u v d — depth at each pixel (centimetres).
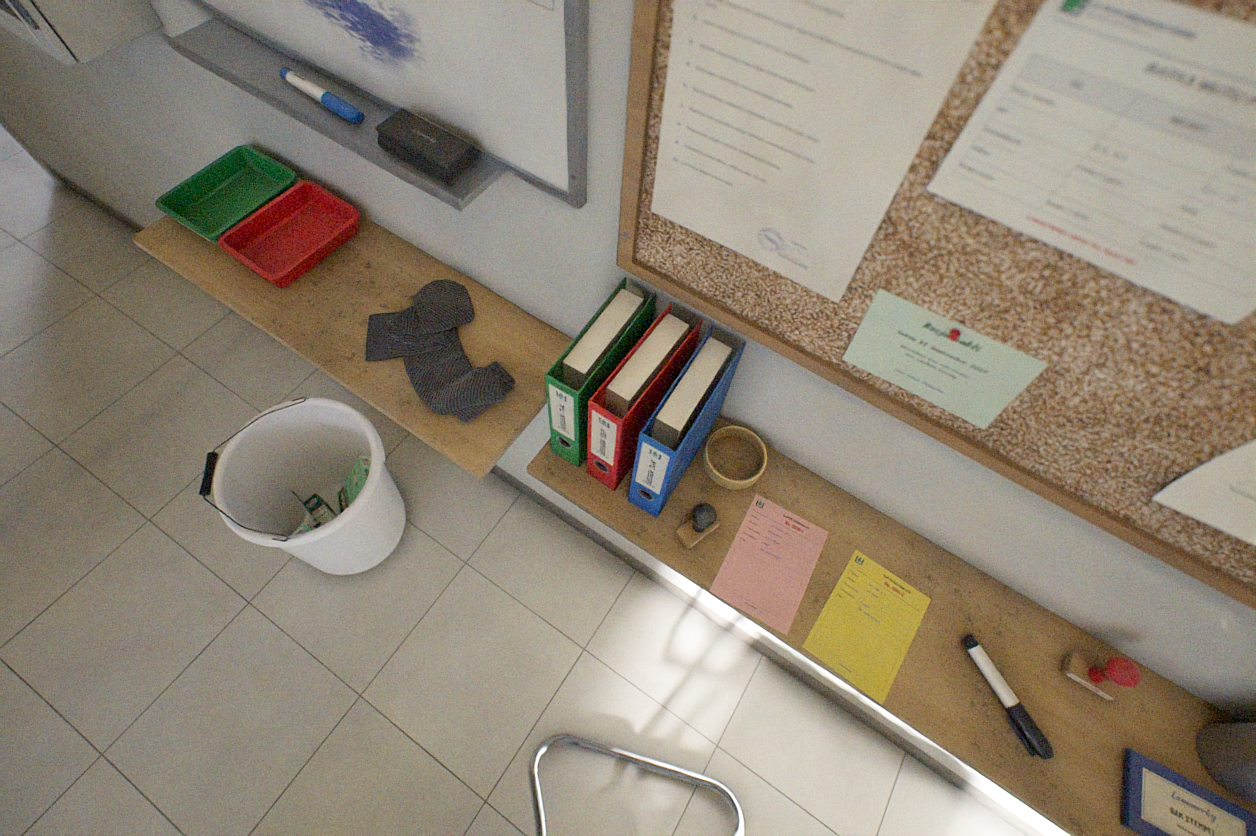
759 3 44.8
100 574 169.3
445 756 152.2
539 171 72.3
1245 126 35.3
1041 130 40.6
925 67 41.7
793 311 65.4
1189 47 34.2
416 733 154.3
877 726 155.9
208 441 189.8
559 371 73.3
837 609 78.5
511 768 151.7
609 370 75.4
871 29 41.9
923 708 73.4
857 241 54.3
